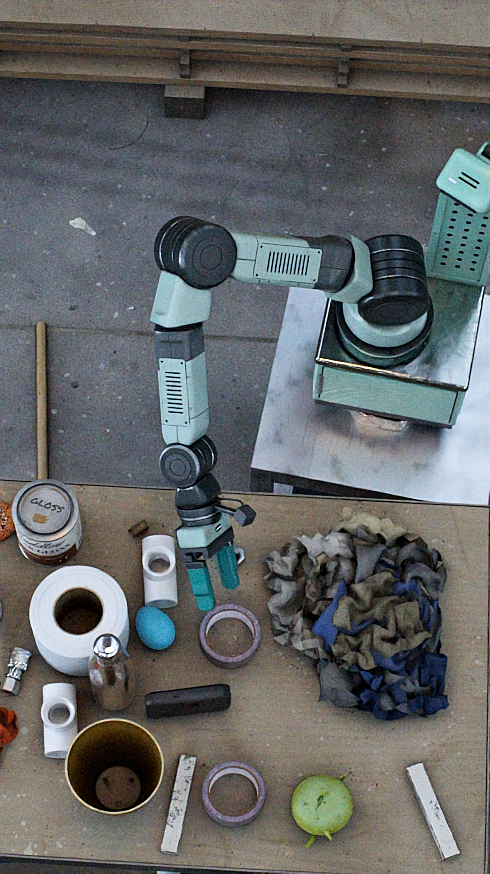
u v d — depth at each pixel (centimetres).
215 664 317.5
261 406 418.4
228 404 418.4
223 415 417.4
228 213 437.0
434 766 311.8
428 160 443.7
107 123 445.7
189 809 308.2
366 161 443.2
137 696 315.4
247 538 326.6
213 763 311.3
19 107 446.9
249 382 420.6
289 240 302.1
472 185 290.6
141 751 304.3
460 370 326.9
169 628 314.8
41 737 312.3
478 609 322.6
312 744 312.9
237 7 421.5
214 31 419.3
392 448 347.1
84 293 428.2
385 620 312.6
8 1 420.9
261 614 321.4
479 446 347.6
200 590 306.3
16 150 442.3
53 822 306.8
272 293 429.2
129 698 310.5
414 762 312.0
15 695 314.9
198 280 293.9
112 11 420.4
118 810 307.1
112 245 433.1
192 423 300.6
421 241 435.3
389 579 313.3
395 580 315.3
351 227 436.3
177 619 320.7
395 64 434.2
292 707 315.3
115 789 308.7
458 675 318.0
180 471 302.9
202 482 305.2
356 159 443.3
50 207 436.6
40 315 425.8
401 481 344.6
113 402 418.0
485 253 323.2
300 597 321.0
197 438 303.7
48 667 316.9
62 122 445.5
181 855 305.2
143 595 322.2
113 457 413.0
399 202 439.1
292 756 312.0
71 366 421.1
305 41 421.0
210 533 305.5
